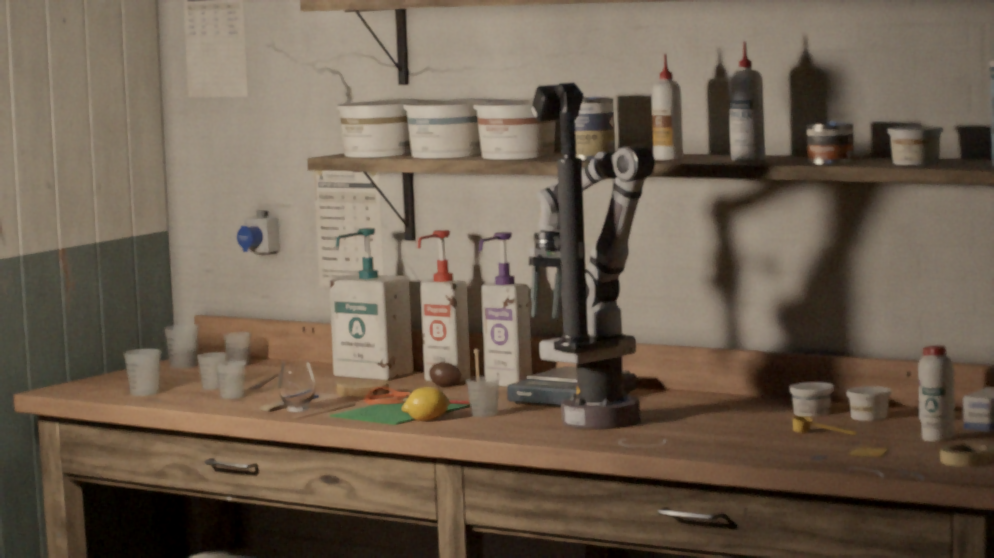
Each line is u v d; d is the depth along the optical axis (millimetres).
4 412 6182
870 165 5204
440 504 5386
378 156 5969
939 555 4705
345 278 6121
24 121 6203
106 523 6499
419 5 5778
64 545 6087
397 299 6075
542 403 5618
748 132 5416
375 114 5949
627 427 5334
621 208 5251
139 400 5916
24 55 6192
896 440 5056
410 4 5792
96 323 6445
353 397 5845
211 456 5762
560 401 5587
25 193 6216
